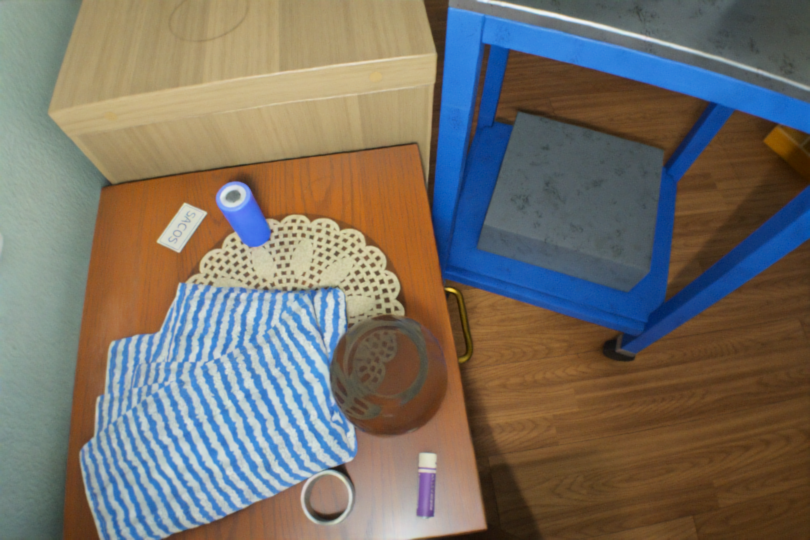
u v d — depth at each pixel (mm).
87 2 516
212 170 536
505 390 1071
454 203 733
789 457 975
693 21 405
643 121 1367
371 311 458
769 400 1030
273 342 421
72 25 540
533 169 925
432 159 1336
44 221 466
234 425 388
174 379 414
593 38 416
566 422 1037
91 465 396
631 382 1065
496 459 1012
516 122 974
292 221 504
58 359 463
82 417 427
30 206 446
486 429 1038
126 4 508
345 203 511
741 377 1055
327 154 566
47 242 468
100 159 519
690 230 1216
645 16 408
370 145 561
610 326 930
